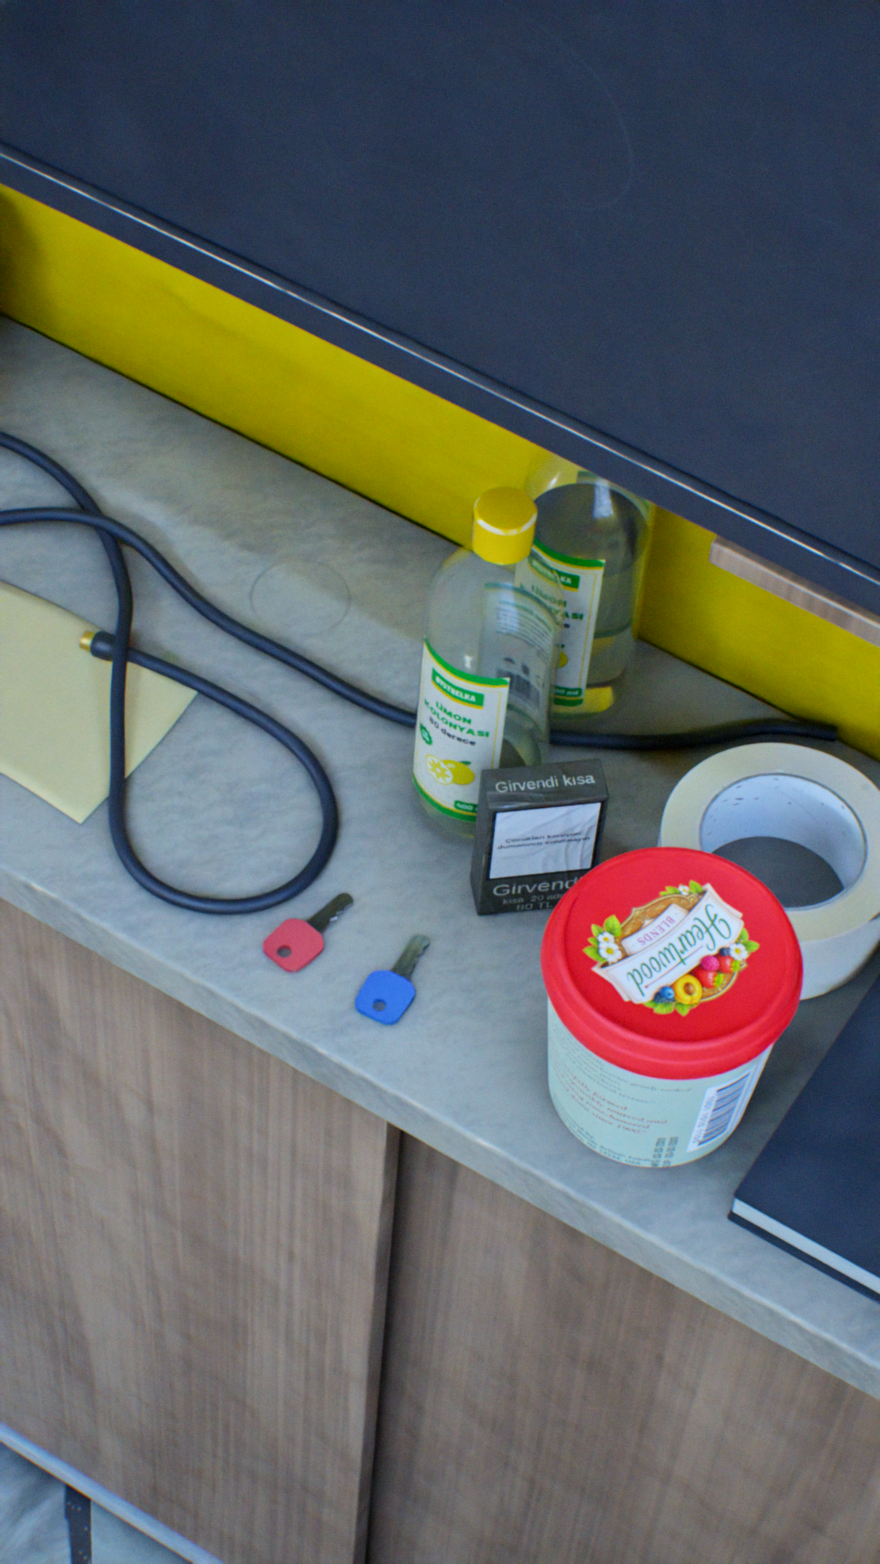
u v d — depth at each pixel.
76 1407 2.039
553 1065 1.416
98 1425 2.040
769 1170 1.403
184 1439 1.969
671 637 1.600
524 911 1.507
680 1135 1.399
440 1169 1.564
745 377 1.145
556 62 1.086
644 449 1.205
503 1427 1.740
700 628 1.581
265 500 1.652
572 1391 1.659
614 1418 1.653
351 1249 1.633
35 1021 1.654
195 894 1.504
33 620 1.596
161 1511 2.091
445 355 1.237
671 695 1.588
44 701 1.566
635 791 1.552
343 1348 1.729
